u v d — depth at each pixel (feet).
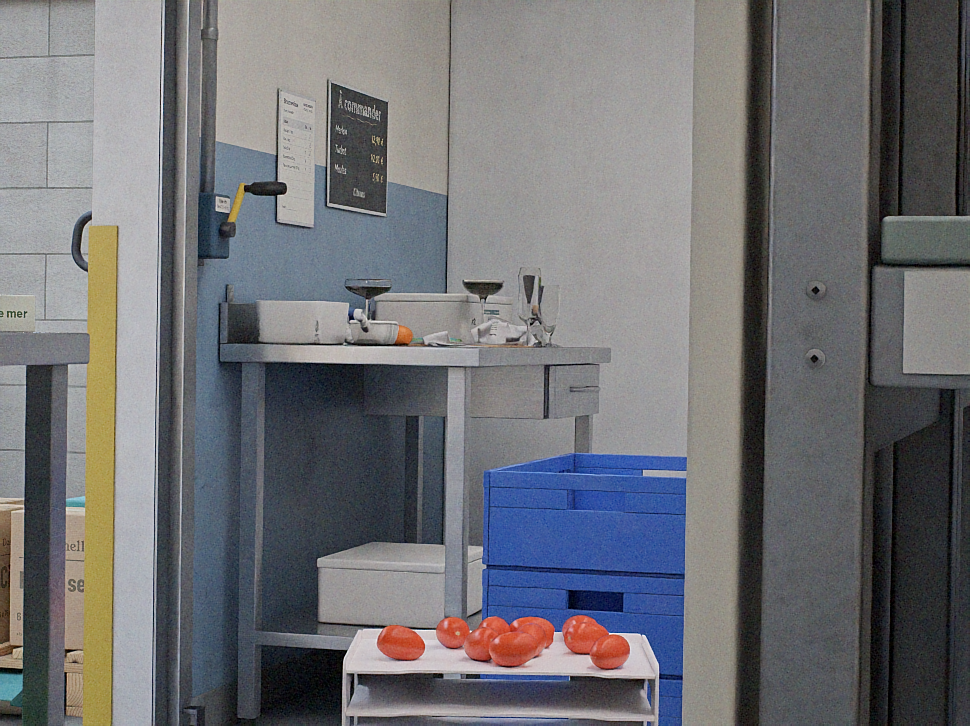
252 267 14.802
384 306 16.758
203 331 14.004
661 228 18.631
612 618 10.992
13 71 30.750
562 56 18.893
